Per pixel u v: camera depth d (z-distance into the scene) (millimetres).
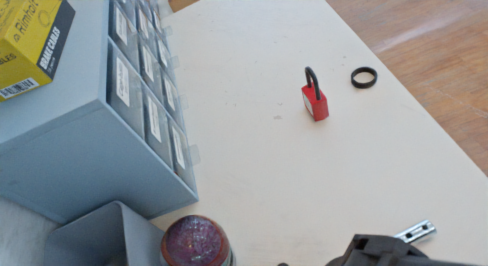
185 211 445
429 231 312
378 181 371
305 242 363
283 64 536
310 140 435
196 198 438
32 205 375
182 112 562
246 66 568
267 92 514
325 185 392
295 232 373
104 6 388
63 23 368
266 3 654
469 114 1244
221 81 570
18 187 345
